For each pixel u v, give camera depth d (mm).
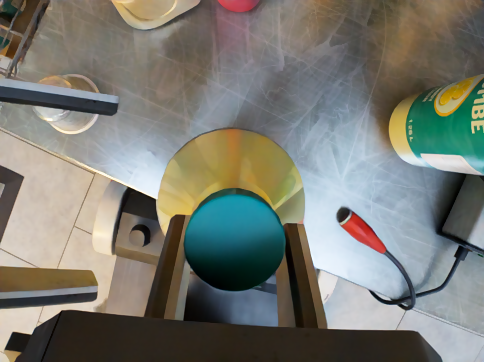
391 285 474
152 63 441
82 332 88
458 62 458
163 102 445
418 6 451
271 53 447
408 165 464
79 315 91
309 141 456
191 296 923
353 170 461
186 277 142
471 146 283
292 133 455
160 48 441
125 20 427
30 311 1077
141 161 449
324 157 458
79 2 432
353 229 444
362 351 91
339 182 461
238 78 447
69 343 85
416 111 370
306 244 144
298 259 136
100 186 1062
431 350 99
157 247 867
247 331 93
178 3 407
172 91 445
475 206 416
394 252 471
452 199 470
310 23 446
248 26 443
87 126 438
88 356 83
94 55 437
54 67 436
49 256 1069
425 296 478
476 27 456
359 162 461
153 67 442
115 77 441
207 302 925
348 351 91
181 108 447
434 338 1142
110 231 874
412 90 458
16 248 1062
